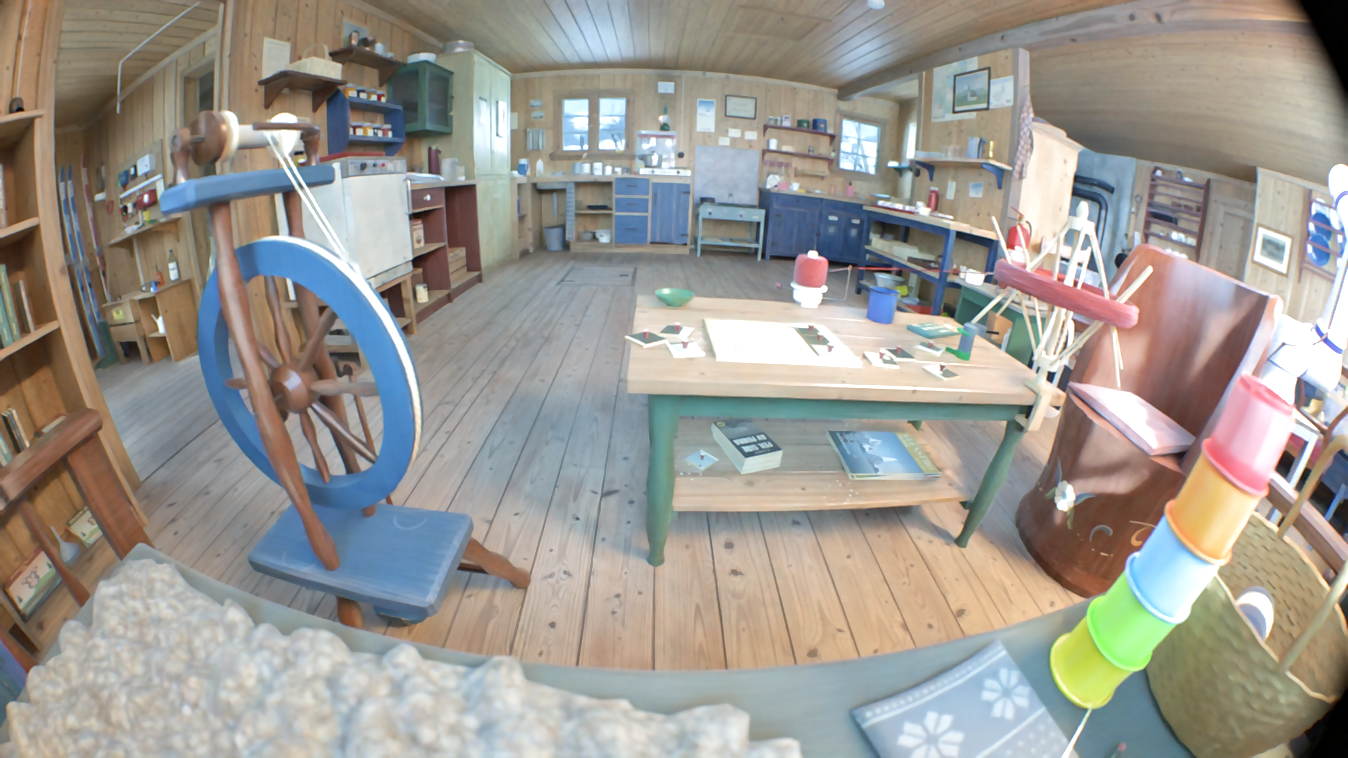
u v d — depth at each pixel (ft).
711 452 3.776
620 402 5.648
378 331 1.450
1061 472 2.844
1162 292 2.361
